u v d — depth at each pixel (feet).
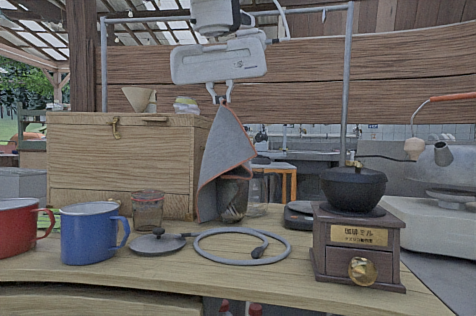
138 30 21.099
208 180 1.958
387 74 3.024
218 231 1.982
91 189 2.429
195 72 2.018
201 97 3.395
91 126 2.374
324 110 3.149
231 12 1.902
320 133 10.360
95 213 1.474
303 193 9.922
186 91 3.425
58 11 14.788
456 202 1.902
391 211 1.946
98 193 2.388
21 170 7.569
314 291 1.267
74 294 1.459
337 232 1.342
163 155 2.272
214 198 2.274
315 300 1.216
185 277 1.361
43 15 14.220
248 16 2.016
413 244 1.731
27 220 1.652
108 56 3.587
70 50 3.601
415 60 2.976
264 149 7.680
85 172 2.401
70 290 1.496
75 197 2.427
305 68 3.167
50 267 1.470
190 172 2.237
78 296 1.440
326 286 1.314
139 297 1.423
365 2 10.240
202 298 1.541
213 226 2.154
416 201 2.103
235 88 3.316
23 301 1.481
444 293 1.340
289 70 3.198
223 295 1.288
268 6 17.087
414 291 1.332
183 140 2.236
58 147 2.436
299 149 10.449
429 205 1.984
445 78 2.939
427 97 2.970
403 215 1.765
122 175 2.343
